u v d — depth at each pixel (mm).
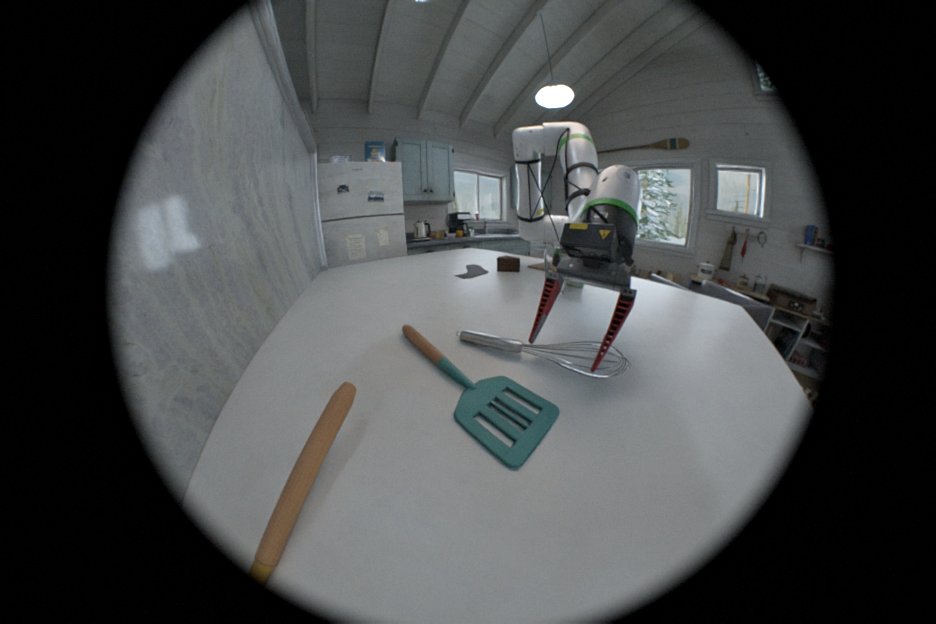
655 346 251
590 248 190
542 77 1475
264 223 349
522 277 724
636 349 255
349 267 1109
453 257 1254
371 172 1220
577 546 53
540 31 935
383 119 1625
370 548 54
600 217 217
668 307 387
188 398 68
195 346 102
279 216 452
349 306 486
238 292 224
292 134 490
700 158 1048
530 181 655
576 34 893
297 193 640
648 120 1375
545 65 1363
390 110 1625
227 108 115
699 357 193
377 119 1590
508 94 1821
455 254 1392
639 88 1244
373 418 172
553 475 111
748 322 226
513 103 1970
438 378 241
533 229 802
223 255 186
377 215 1375
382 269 974
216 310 157
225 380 140
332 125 1356
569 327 352
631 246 212
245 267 257
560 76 1527
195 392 81
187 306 100
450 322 397
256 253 306
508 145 2662
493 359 278
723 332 229
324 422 115
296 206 631
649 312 375
